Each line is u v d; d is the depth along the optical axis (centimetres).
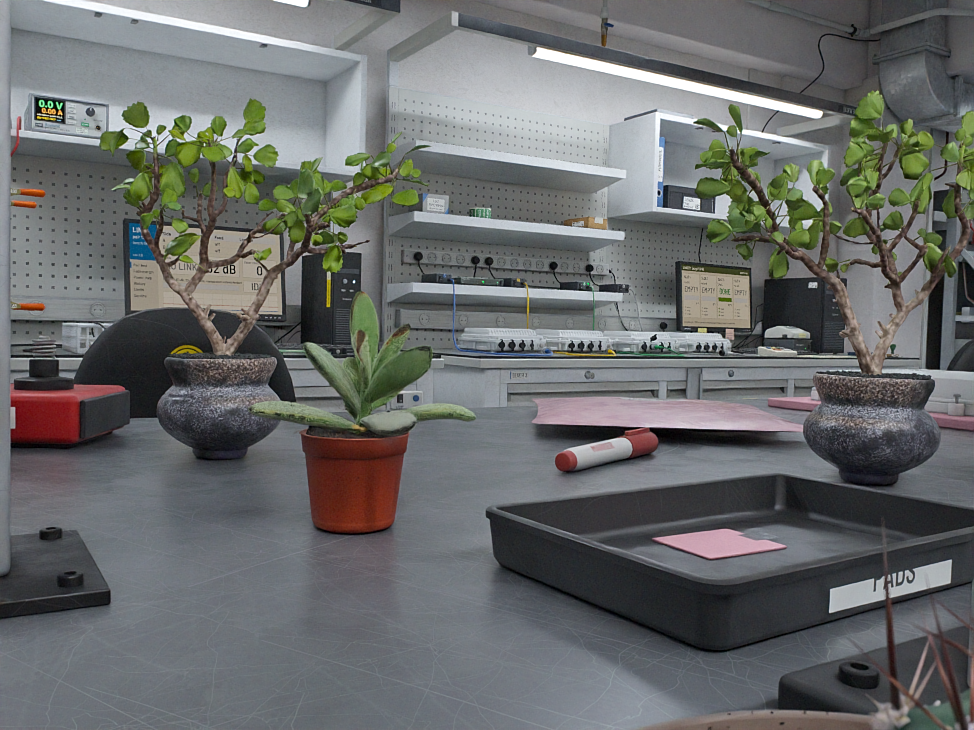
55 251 293.2
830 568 30.2
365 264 357.4
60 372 223.2
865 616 32.1
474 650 27.8
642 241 424.9
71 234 295.4
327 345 289.6
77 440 67.0
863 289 494.0
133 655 26.7
